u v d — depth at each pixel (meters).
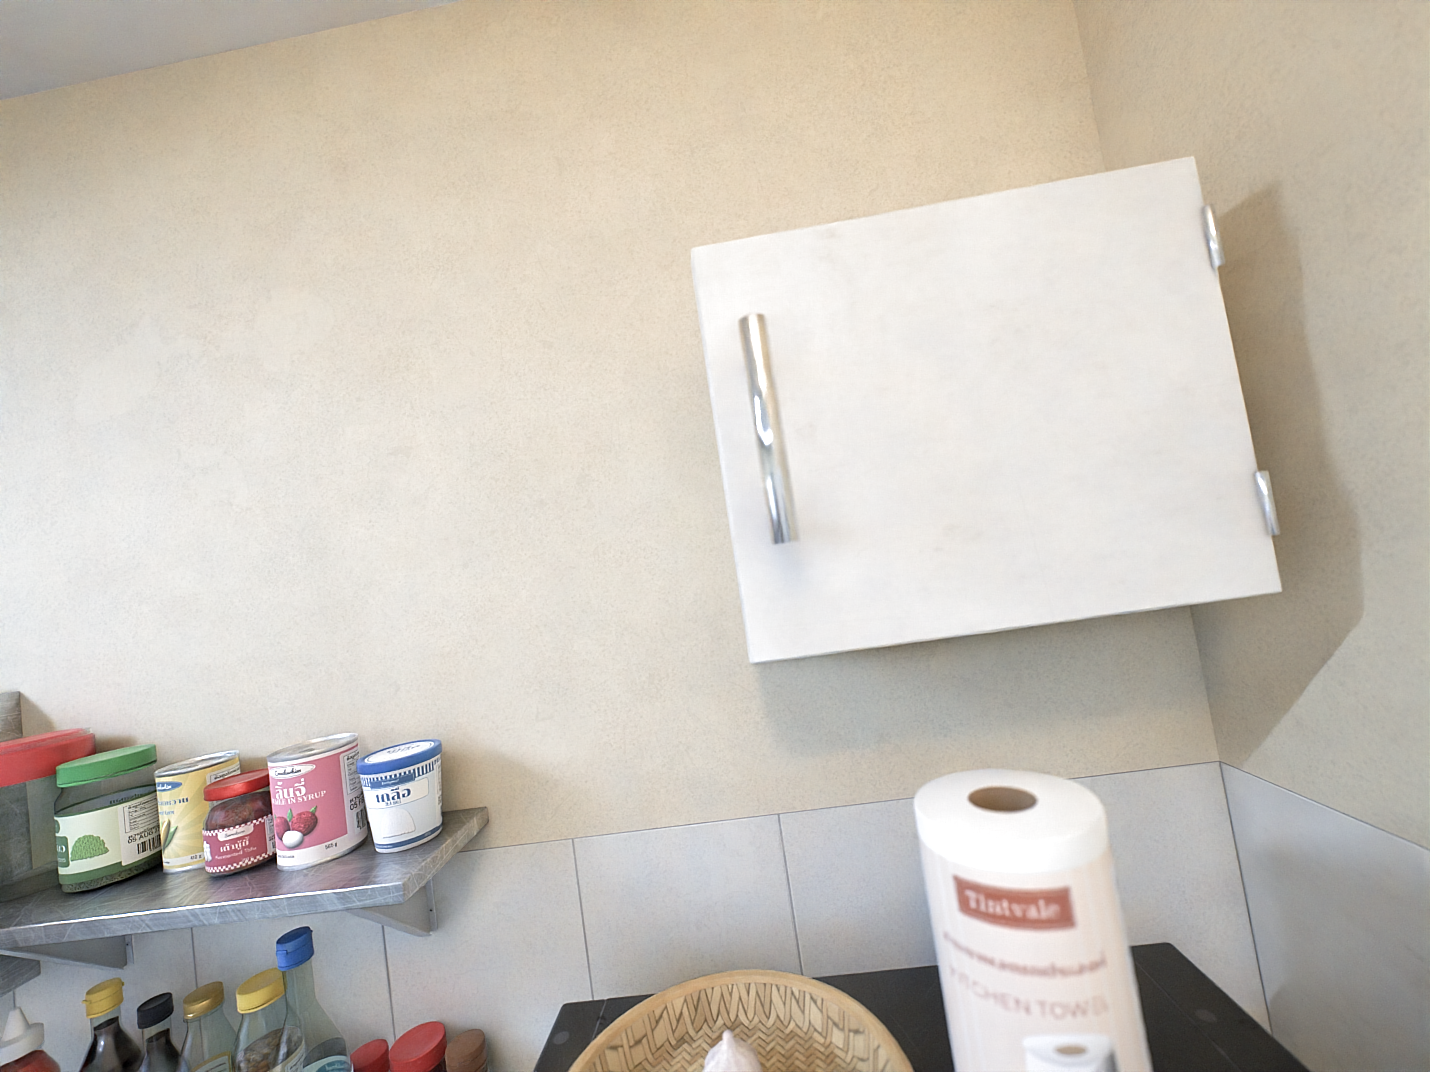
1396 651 0.448
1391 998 0.493
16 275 0.784
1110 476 0.458
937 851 0.358
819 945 0.669
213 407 0.755
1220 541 0.450
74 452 0.766
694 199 0.722
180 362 0.761
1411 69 0.385
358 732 0.720
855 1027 0.463
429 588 0.722
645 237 0.724
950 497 0.466
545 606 0.711
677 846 0.685
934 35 0.710
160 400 0.760
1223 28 0.513
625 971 0.683
